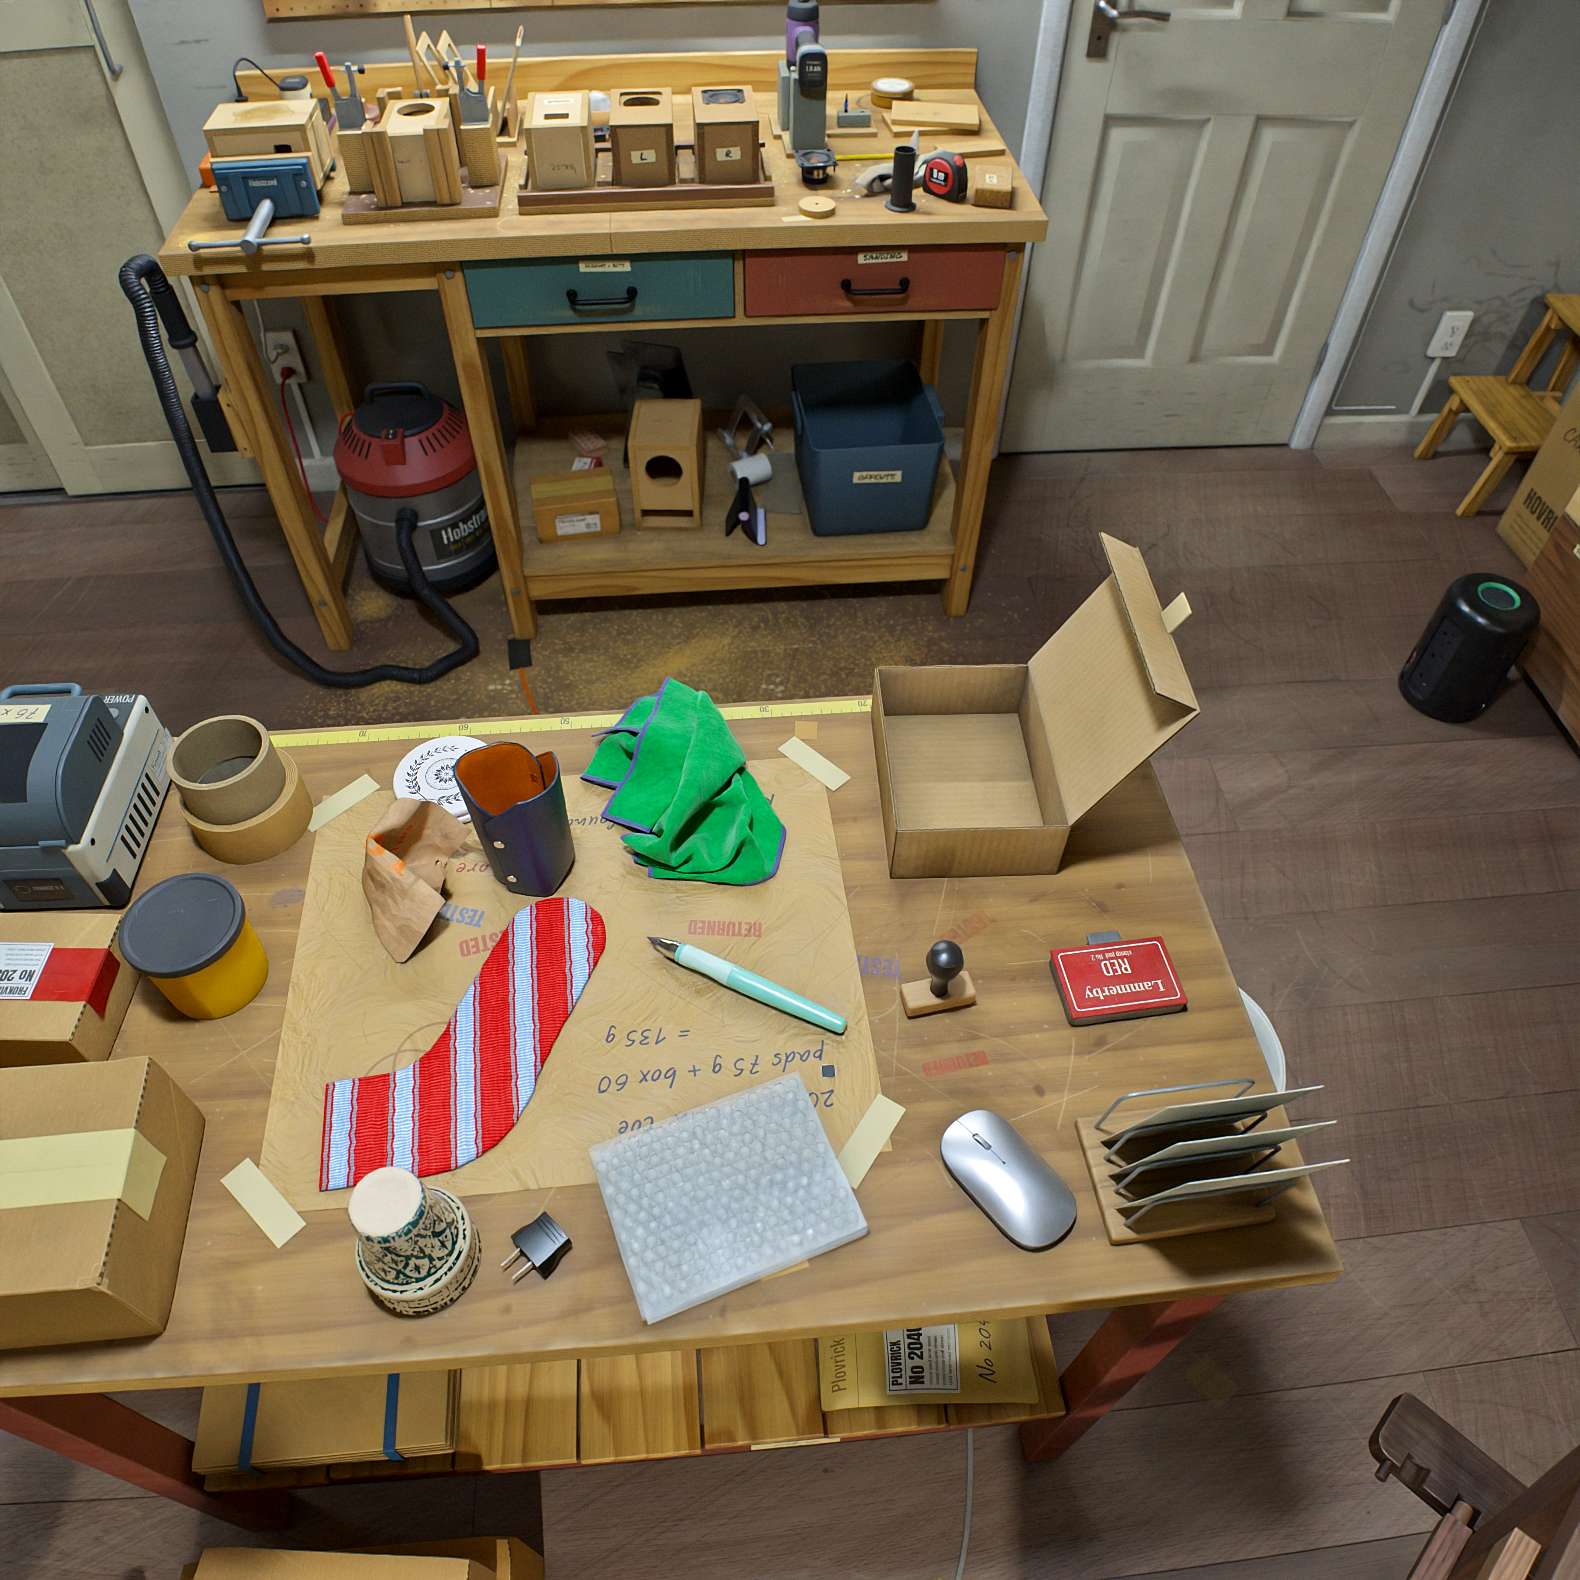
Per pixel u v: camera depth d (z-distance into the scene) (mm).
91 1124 752
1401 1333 1579
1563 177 2486
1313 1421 1507
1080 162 2392
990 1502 1446
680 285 1903
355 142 1796
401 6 2035
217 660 2429
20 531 2715
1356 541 2737
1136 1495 1451
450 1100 875
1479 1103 1805
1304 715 2358
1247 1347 1569
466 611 2535
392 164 1766
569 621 2516
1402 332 2760
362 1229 707
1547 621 2266
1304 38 2234
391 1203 718
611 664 2430
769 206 1864
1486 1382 1536
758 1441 1235
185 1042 907
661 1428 1241
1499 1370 1546
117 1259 710
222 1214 819
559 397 2702
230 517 2750
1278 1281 804
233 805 974
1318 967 1968
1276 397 2878
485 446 2109
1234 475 2904
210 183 1907
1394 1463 864
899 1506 1443
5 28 2020
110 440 2693
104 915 915
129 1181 736
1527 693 2409
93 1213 713
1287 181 2460
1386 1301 1608
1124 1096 800
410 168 1788
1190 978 957
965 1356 1265
